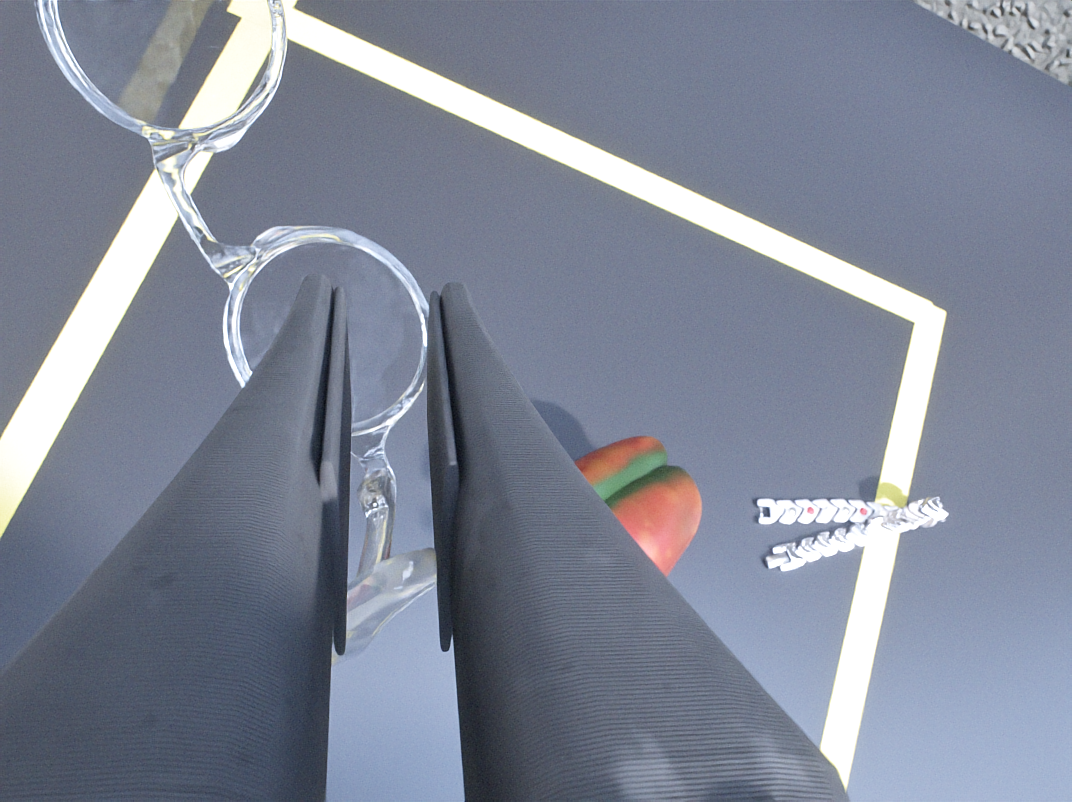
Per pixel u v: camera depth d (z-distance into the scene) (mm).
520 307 511
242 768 53
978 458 579
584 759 55
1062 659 560
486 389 86
